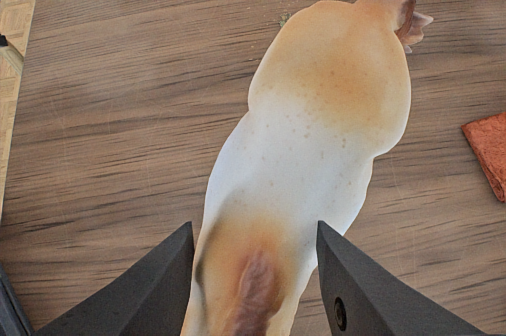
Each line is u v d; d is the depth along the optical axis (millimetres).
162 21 534
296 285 120
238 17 528
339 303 100
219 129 460
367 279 90
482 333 70
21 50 1536
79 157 457
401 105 124
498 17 507
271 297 110
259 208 120
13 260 411
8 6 1649
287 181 120
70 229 422
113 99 487
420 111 455
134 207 428
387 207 412
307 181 120
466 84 467
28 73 514
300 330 369
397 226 403
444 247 392
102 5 556
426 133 444
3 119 1404
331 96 117
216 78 489
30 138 472
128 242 413
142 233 416
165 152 453
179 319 107
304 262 125
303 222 121
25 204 437
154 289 88
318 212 123
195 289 118
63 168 452
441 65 480
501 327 357
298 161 119
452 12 514
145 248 409
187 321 116
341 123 117
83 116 480
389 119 120
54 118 481
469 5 518
